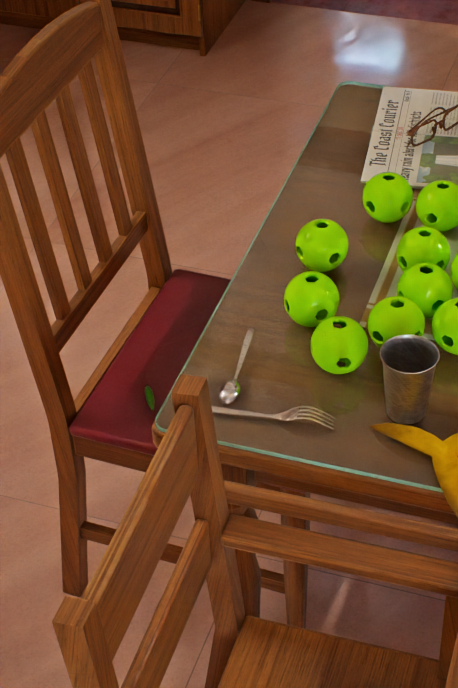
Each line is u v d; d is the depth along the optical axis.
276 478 1.692
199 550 1.473
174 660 2.259
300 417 1.590
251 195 3.331
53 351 2.001
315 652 1.587
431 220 1.911
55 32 1.905
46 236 1.966
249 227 3.225
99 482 2.585
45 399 2.046
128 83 2.134
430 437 1.567
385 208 1.876
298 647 1.593
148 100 3.708
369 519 1.472
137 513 1.261
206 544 1.499
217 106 3.672
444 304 1.670
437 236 1.775
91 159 3.482
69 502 2.196
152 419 2.066
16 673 2.248
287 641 1.600
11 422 2.722
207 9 3.834
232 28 4.024
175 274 2.350
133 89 3.758
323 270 1.813
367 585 2.371
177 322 2.247
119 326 2.950
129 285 3.063
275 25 4.031
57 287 2.012
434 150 2.053
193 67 3.846
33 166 3.464
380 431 1.582
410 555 1.468
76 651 1.173
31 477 2.601
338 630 2.297
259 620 1.625
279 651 1.589
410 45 3.908
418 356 1.591
